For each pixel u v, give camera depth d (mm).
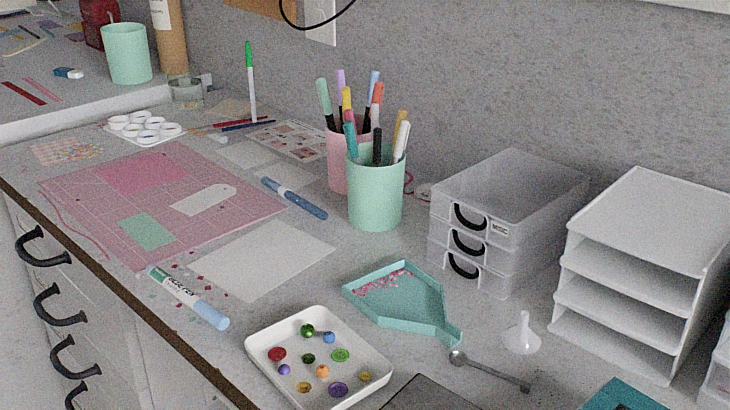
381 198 795
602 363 622
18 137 1089
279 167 980
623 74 699
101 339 933
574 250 630
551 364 620
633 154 723
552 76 761
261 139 1067
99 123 1119
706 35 628
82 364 1075
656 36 661
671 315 613
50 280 1026
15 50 1396
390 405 552
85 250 780
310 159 1004
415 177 957
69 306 999
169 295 705
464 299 705
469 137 883
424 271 749
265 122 1120
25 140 1099
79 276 898
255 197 894
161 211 858
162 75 1284
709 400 567
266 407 569
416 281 728
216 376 611
